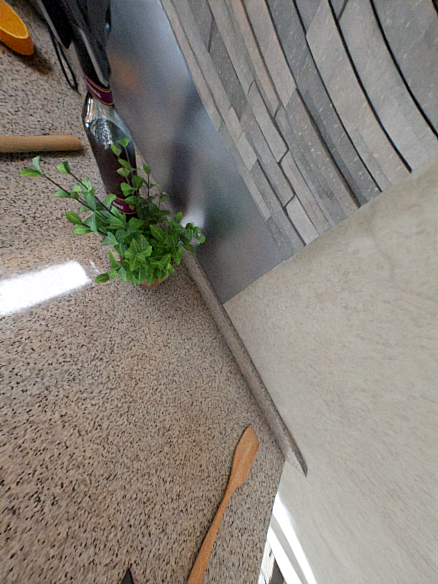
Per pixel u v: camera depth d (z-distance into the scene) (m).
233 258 0.332
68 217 0.223
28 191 0.384
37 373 0.314
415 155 0.124
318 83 0.142
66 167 0.225
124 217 0.299
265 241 0.254
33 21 0.506
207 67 0.206
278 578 1.238
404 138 0.124
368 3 0.122
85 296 0.368
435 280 0.156
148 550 0.324
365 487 0.319
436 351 0.175
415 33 0.113
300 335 0.285
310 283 0.233
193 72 0.219
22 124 0.419
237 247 0.309
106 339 0.363
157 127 0.357
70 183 0.423
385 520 0.317
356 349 0.224
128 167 0.272
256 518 0.419
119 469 0.326
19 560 0.277
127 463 0.332
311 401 0.333
